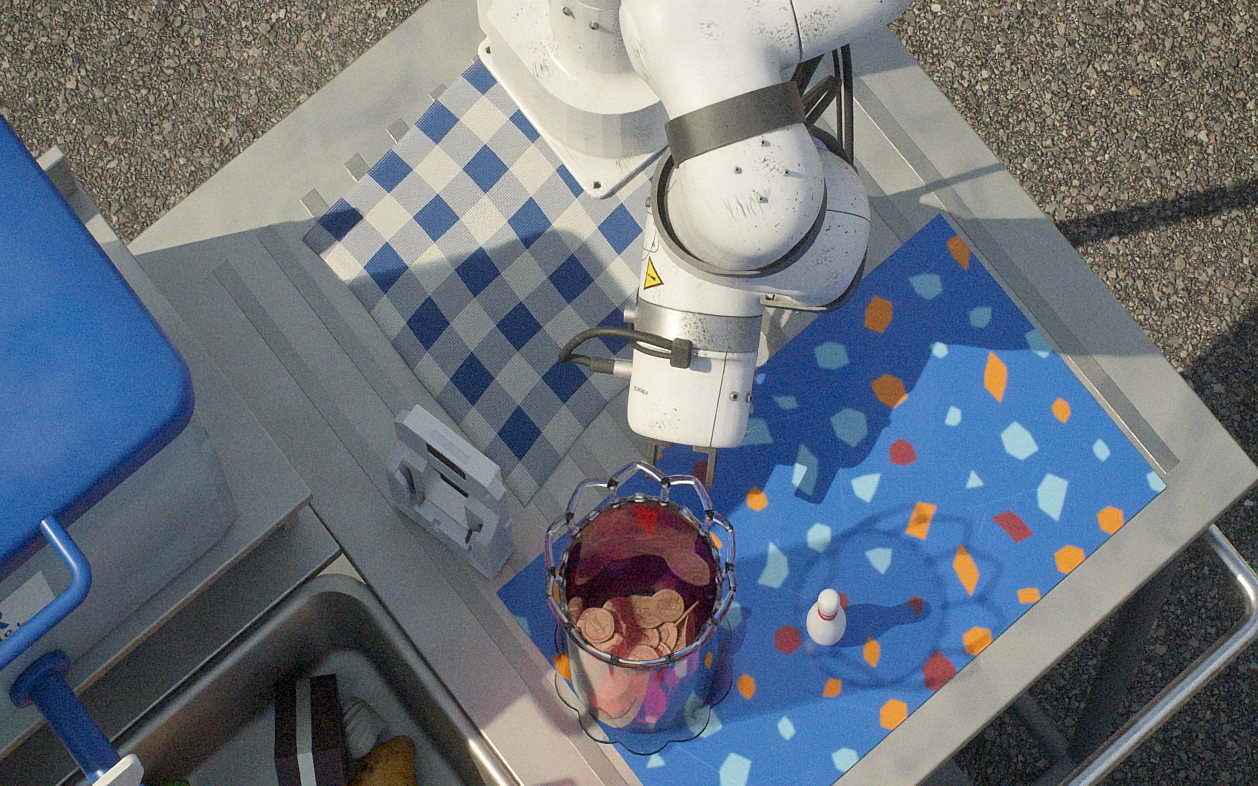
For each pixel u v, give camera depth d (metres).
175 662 2.284
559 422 2.328
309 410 2.333
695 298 2.188
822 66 2.403
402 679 2.344
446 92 2.397
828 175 2.097
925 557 2.300
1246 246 3.283
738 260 2.010
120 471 1.952
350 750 2.348
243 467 2.175
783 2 1.965
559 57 2.319
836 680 2.276
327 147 2.388
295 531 2.309
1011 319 2.347
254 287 2.359
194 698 2.280
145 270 2.363
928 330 2.345
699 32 1.959
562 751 2.265
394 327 2.348
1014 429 2.325
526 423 2.328
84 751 2.078
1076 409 2.329
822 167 2.100
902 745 2.265
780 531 2.305
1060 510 2.308
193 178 3.309
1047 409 2.329
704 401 2.209
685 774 2.259
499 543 2.256
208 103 3.331
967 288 2.354
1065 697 3.158
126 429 1.944
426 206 2.374
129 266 2.214
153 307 2.206
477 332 2.347
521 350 2.344
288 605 2.294
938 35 3.347
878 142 2.386
